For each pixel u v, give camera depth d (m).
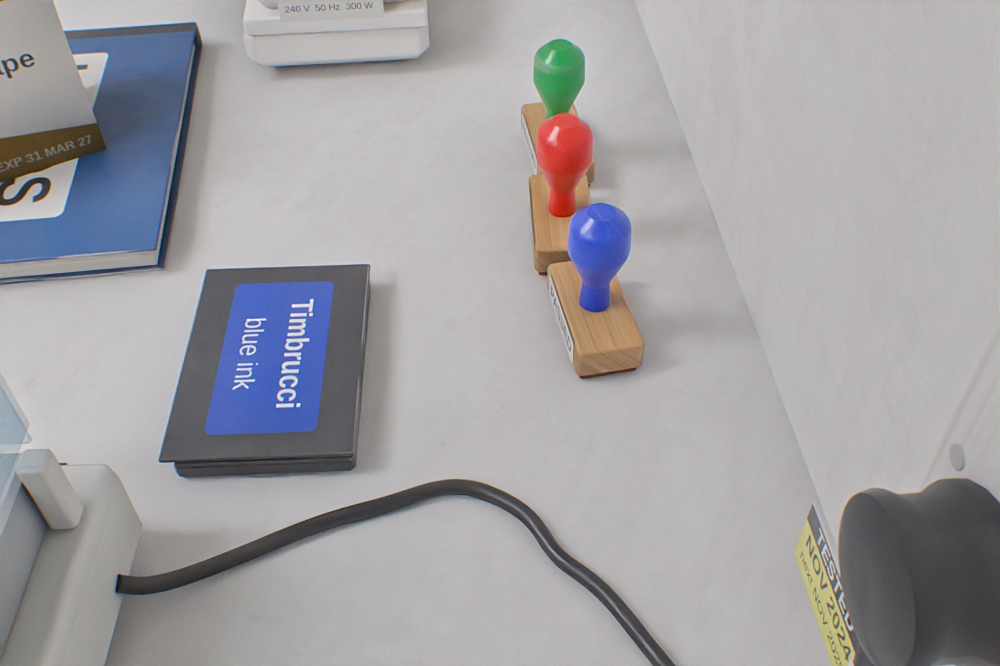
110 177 0.510
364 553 0.376
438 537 0.380
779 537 0.380
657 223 0.509
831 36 0.347
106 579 0.336
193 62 0.616
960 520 0.202
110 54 0.593
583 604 0.361
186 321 0.462
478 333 0.456
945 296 0.281
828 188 0.360
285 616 0.358
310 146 0.557
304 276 0.462
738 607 0.359
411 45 0.595
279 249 0.497
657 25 0.609
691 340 0.452
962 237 0.269
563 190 0.470
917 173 0.292
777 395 0.429
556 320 0.461
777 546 0.377
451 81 0.603
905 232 0.302
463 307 0.467
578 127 0.449
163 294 0.475
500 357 0.445
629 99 0.588
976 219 0.262
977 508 0.202
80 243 0.474
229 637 0.352
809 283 0.385
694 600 0.361
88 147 0.521
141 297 0.473
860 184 0.332
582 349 0.422
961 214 0.269
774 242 0.423
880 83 0.312
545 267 0.475
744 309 0.465
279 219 0.513
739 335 0.454
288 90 0.597
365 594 0.364
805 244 0.387
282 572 0.370
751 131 0.443
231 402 0.409
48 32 0.474
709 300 0.470
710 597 0.362
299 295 0.453
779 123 0.406
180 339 0.454
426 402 0.427
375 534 0.382
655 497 0.393
